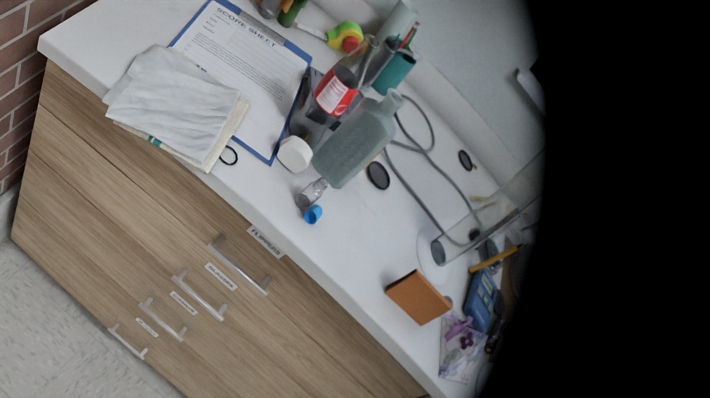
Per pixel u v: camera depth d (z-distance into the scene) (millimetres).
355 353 556
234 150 602
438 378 404
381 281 499
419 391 461
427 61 705
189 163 585
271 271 629
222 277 728
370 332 480
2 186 1177
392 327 458
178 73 661
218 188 589
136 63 669
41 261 1284
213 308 753
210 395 1006
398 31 692
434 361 421
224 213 647
